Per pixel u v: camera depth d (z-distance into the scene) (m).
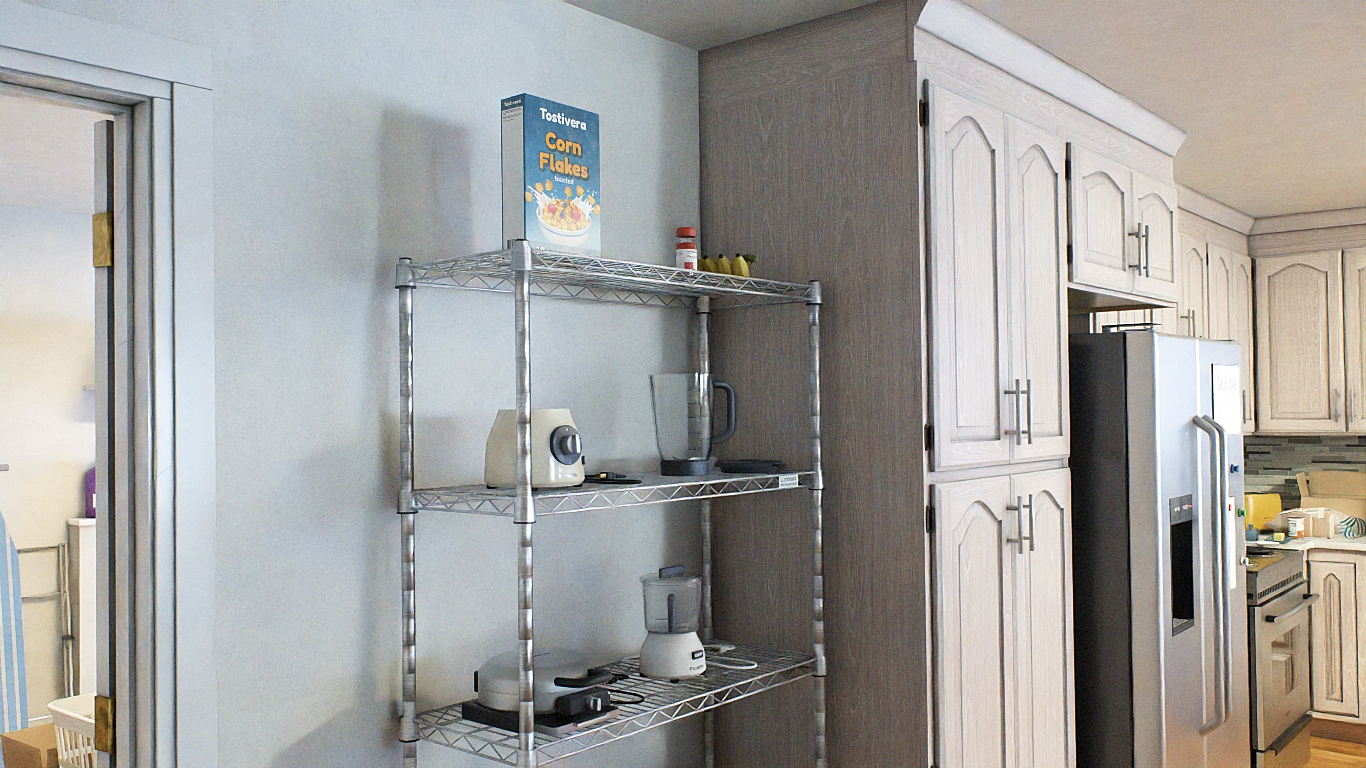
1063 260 2.978
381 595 2.090
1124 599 2.990
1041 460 2.864
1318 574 5.119
